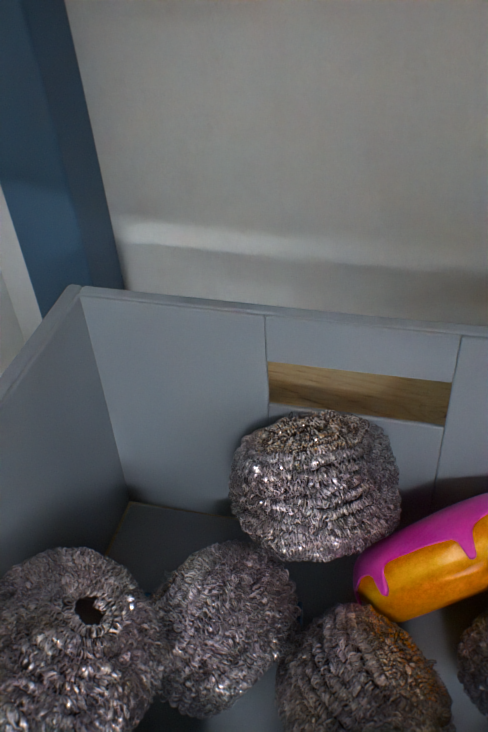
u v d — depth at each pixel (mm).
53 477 367
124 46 505
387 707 298
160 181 564
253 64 490
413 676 315
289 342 358
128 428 429
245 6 469
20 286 672
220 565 335
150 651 292
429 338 337
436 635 396
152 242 603
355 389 560
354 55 471
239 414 399
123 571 316
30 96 451
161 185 566
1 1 419
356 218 543
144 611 308
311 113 501
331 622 325
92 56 515
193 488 452
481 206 514
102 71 520
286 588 357
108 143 555
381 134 499
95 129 550
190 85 510
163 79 512
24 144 474
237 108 512
